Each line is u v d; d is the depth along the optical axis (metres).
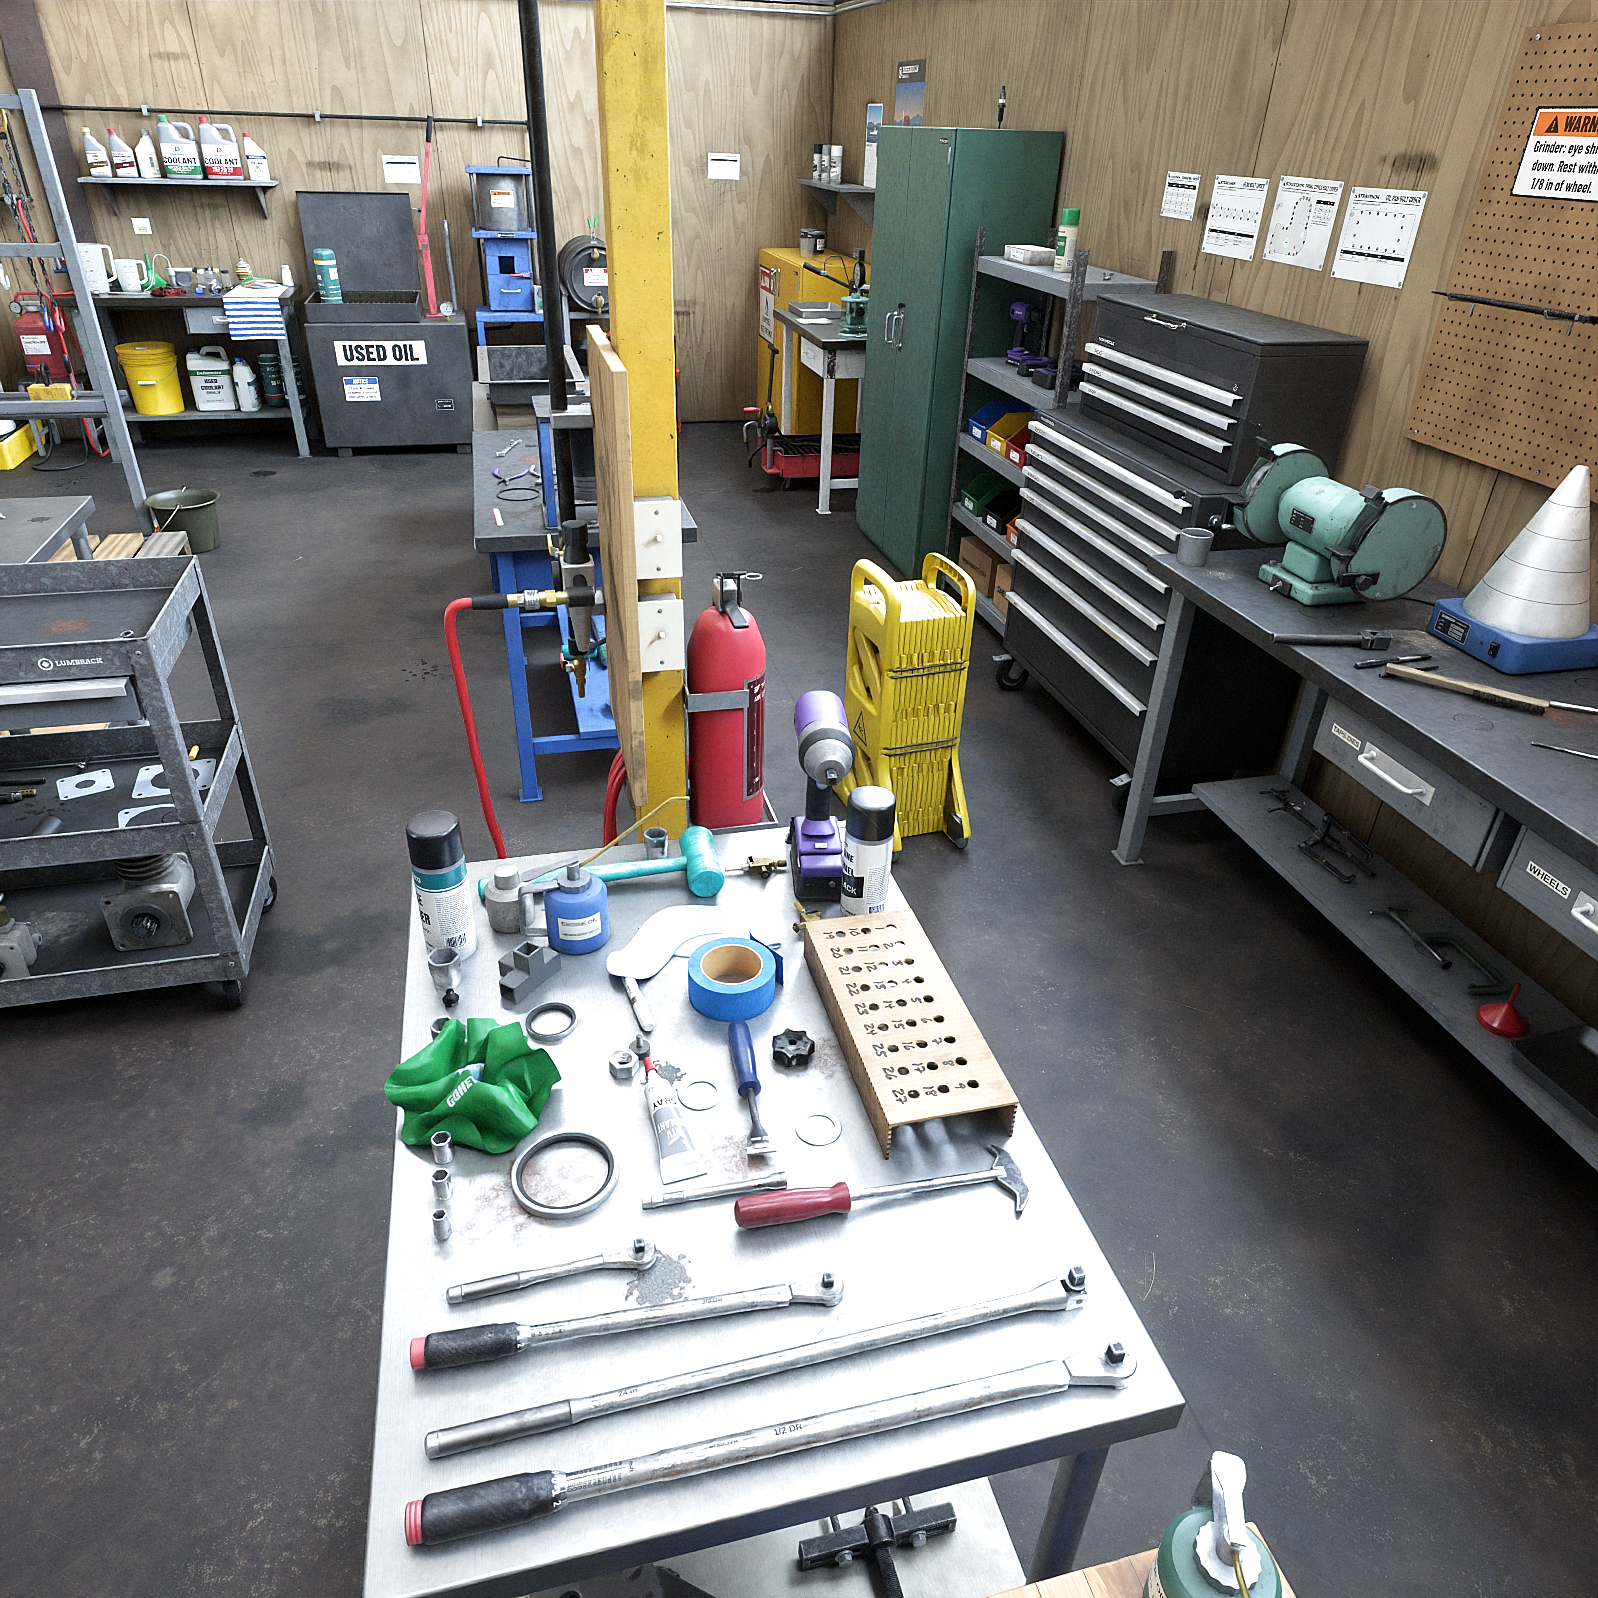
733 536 5.741
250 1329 1.945
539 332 7.311
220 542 5.425
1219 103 3.440
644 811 1.911
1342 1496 1.760
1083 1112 2.434
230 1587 1.606
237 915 2.720
